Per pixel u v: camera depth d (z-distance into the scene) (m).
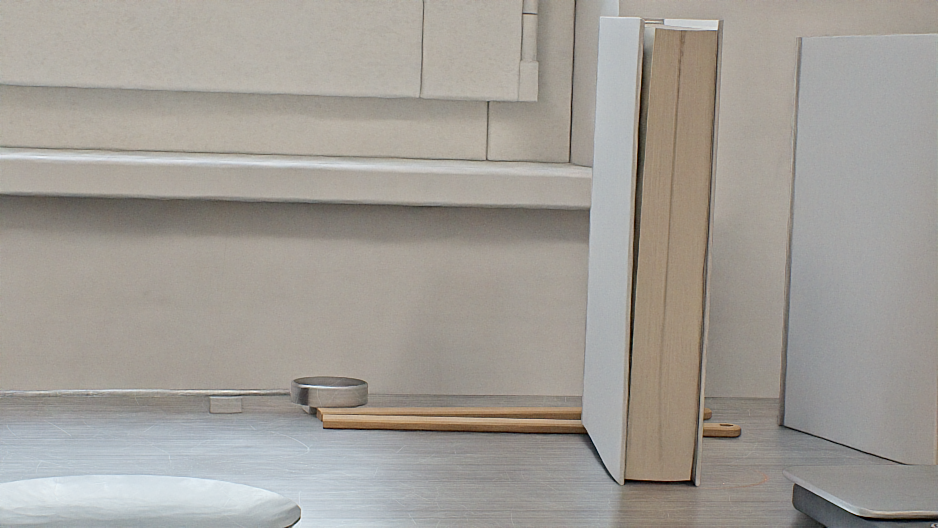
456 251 1.355
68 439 1.128
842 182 1.195
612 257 1.082
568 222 1.365
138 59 1.419
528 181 1.328
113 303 1.322
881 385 1.156
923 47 1.118
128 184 1.287
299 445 1.133
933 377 1.111
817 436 1.222
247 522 0.915
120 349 1.325
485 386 1.366
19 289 1.311
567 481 1.054
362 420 1.192
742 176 1.381
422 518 0.951
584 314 1.372
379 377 1.354
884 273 1.153
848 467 0.998
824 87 1.214
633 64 1.031
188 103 1.449
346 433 1.178
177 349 1.331
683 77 1.031
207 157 1.369
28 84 1.411
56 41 1.410
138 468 1.050
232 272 1.332
